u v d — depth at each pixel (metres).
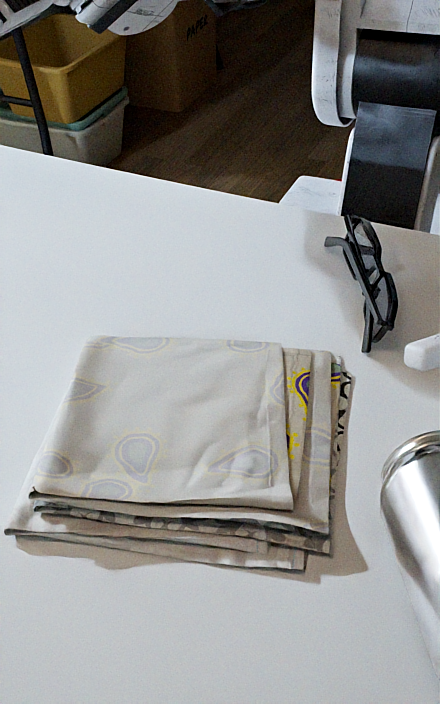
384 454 0.494
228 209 0.726
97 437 0.496
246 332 0.590
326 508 0.456
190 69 2.660
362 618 0.412
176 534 0.445
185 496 0.449
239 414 0.507
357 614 0.413
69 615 0.420
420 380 0.543
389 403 0.527
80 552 0.449
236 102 2.718
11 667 0.401
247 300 0.620
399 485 0.406
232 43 3.125
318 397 0.524
